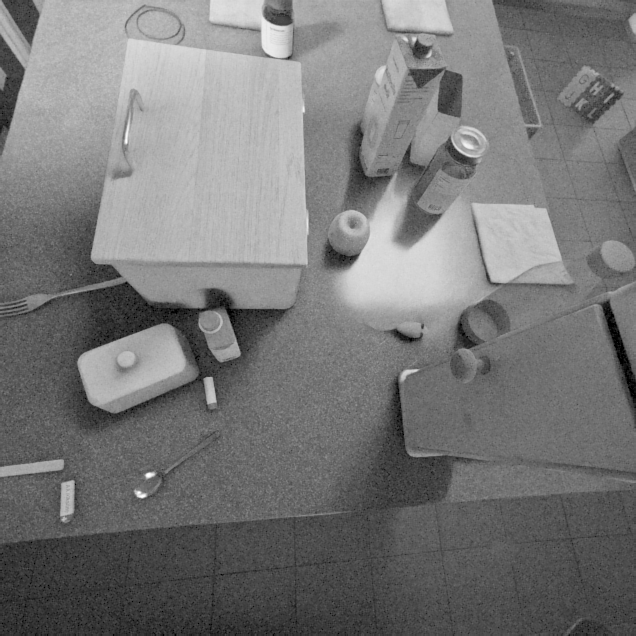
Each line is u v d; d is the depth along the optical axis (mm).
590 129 2241
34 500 442
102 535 1182
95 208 579
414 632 1233
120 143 426
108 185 406
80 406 483
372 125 614
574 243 1922
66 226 562
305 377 545
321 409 533
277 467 498
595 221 1998
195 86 473
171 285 455
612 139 2241
